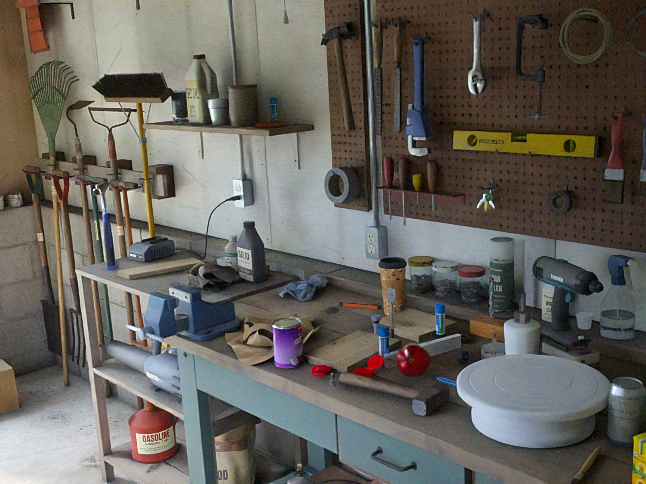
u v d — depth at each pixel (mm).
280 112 2902
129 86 3240
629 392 1505
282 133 2692
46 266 4297
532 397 1566
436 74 2323
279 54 2846
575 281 1828
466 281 2361
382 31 2399
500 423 1579
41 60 4248
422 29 2329
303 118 2817
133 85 3214
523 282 2267
